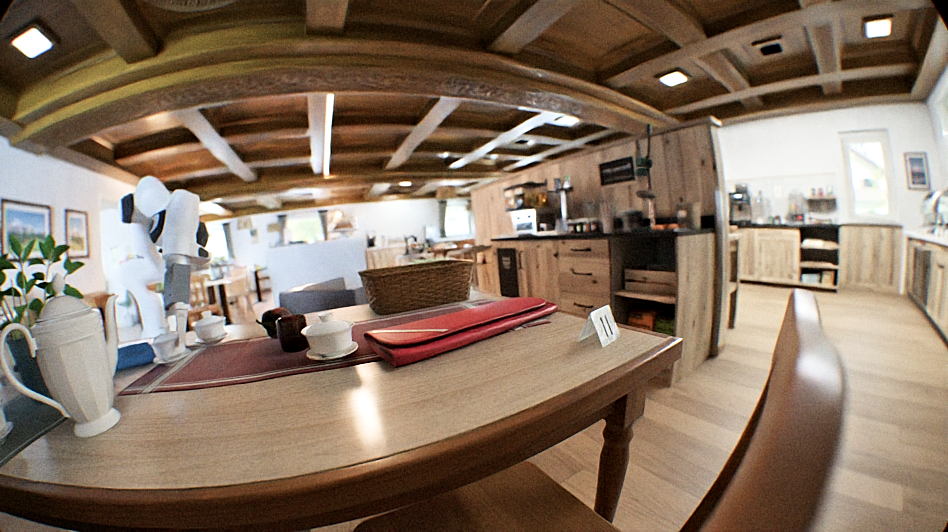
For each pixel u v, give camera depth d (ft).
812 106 7.118
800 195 8.763
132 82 3.876
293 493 0.653
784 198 10.165
